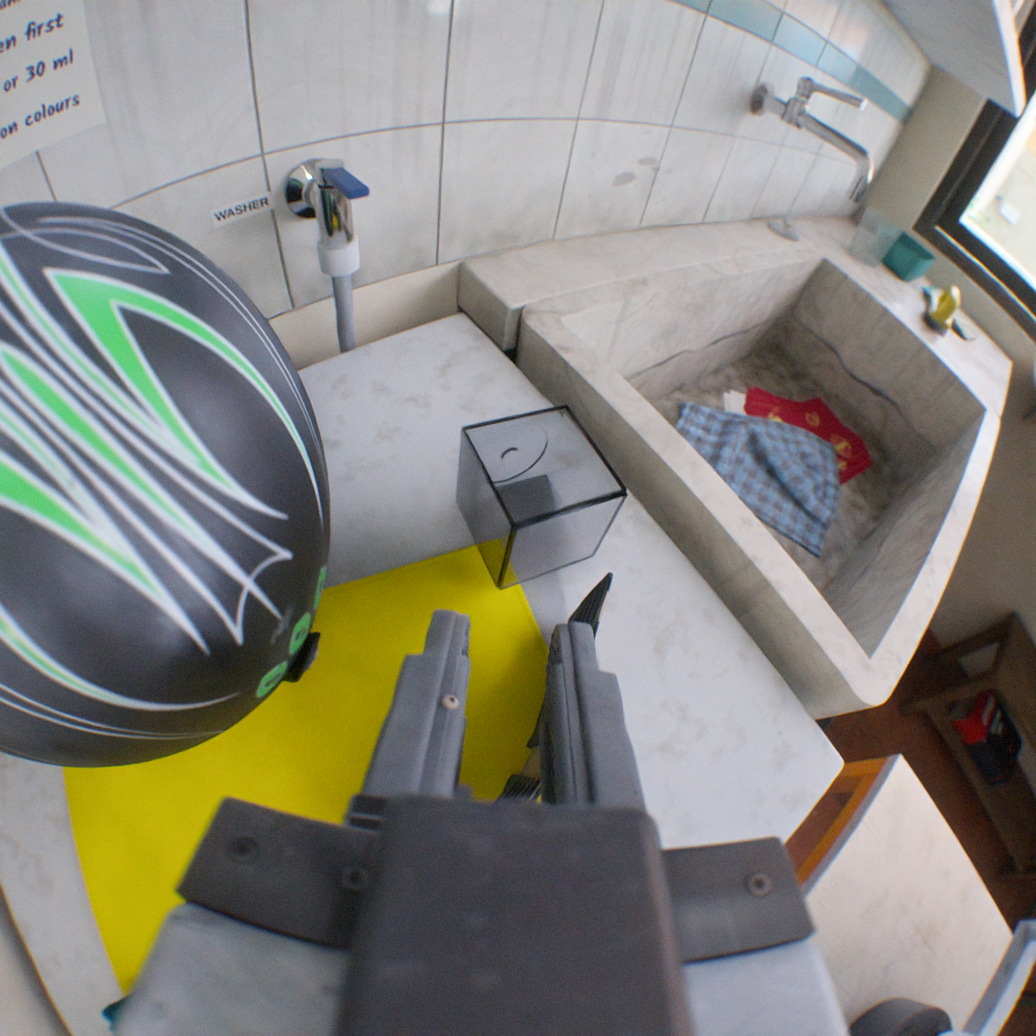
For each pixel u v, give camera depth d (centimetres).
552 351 41.5
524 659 29.2
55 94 12.8
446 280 48.6
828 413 80.7
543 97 34.4
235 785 22.3
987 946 20.9
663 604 32.9
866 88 51.1
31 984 11.4
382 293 45.0
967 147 58.9
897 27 39.3
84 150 17.1
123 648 10.2
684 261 55.1
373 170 32.8
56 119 14.1
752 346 81.9
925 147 66.7
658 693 29.4
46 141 14.7
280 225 31.9
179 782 21.6
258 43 19.0
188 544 11.7
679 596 33.4
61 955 12.9
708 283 54.3
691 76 38.6
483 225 44.3
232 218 28.7
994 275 72.9
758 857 5.8
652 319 53.7
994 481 89.8
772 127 51.7
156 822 19.9
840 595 50.9
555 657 12.9
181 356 11.6
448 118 32.1
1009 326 71.1
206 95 20.0
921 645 127.2
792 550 62.7
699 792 26.1
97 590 9.4
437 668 11.1
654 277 51.1
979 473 44.4
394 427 37.9
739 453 68.6
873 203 87.2
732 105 44.9
